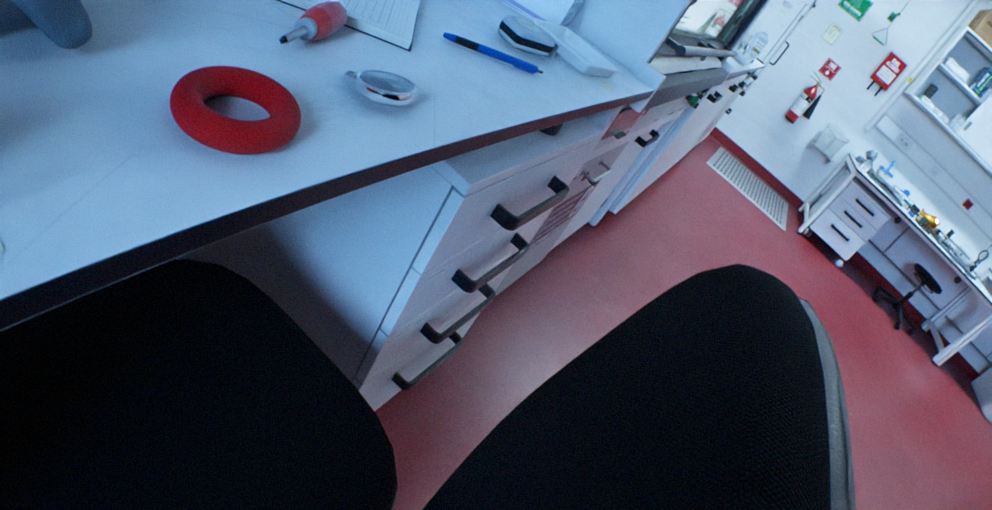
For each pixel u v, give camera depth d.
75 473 0.378
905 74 3.961
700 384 0.180
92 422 0.416
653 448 0.165
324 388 0.587
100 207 0.217
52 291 0.185
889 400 2.857
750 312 0.203
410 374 1.143
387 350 0.837
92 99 0.258
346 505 0.503
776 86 4.573
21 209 0.191
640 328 0.304
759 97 4.685
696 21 1.893
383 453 0.569
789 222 4.347
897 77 3.966
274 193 0.287
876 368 3.099
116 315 0.502
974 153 3.618
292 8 0.467
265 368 0.564
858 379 2.812
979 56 3.566
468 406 1.377
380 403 1.100
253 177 0.287
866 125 4.281
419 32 0.575
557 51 0.785
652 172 2.452
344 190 0.343
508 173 0.695
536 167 0.787
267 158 0.304
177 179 0.255
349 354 0.846
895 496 2.118
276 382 0.559
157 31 0.335
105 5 0.324
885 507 2.009
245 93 0.322
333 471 0.522
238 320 0.587
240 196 0.272
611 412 0.218
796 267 3.585
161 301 0.546
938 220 4.016
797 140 4.644
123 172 0.238
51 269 0.184
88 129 0.243
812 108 4.383
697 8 1.873
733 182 4.237
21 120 0.221
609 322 1.960
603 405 0.232
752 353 0.175
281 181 0.297
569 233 2.134
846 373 2.776
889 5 3.831
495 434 0.398
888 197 3.752
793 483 0.122
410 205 0.670
